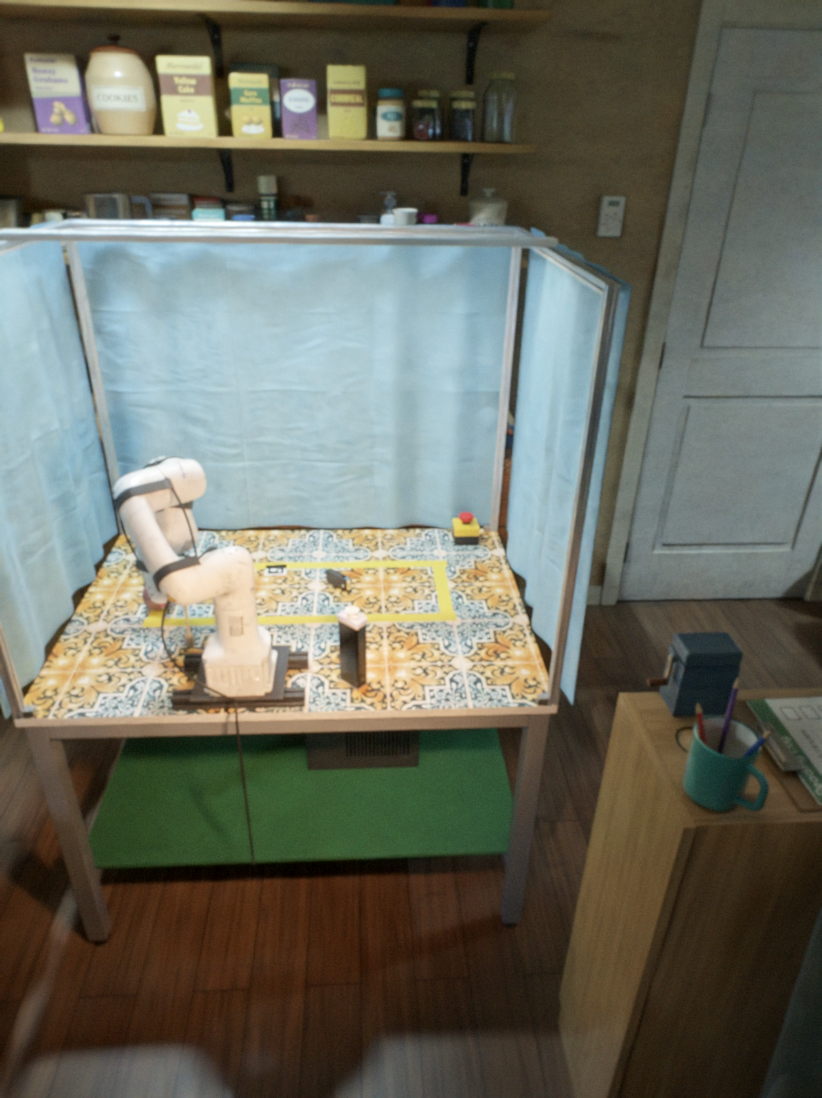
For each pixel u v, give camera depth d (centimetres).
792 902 110.0
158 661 161.1
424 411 203.4
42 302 163.9
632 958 119.7
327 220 239.4
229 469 206.3
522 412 194.4
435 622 176.0
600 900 135.6
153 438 200.4
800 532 307.6
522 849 172.9
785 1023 107.0
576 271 129.1
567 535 152.4
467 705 150.6
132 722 146.7
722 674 115.7
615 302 112.9
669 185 240.7
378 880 198.1
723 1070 132.2
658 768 109.4
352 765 200.3
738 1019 124.5
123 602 180.8
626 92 227.4
